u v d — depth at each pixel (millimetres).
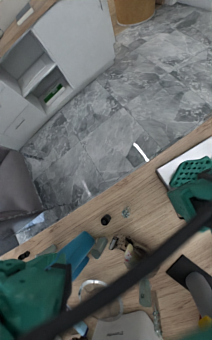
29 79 968
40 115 1229
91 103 1215
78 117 1247
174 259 200
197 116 841
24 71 1045
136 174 249
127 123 1041
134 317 185
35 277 74
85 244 219
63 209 1147
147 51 1075
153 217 225
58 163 1250
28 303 55
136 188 245
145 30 1124
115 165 1025
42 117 1265
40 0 547
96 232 261
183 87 905
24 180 875
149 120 974
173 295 187
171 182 195
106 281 236
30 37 823
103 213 262
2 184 809
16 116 1077
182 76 919
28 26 559
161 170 217
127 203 230
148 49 1074
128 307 211
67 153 1226
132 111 1040
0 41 657
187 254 193
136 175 249
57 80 1233
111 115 1109
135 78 1077
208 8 884
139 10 1022
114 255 240
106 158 1064
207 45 860
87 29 751
